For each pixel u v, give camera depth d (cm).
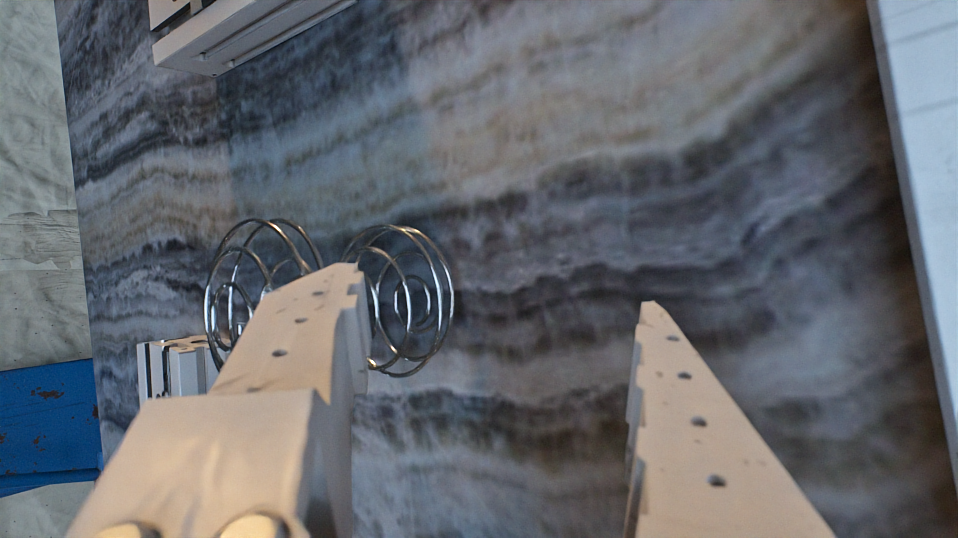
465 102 19.0
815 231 12.8
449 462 20.3
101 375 42.5
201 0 24.0
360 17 22.2
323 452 6.6
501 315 18.5
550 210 17.2
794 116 13.0
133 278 37.8
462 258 19.5
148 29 34.4
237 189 28.8
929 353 11.6
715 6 13.9
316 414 6.4
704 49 14.1
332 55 23.4
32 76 86.9
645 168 15.2
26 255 83.6
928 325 8.5
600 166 16.0
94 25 39.9
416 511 21.5
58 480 66.8
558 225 17.0
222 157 29.5
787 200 13.1
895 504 12.1
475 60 18.7
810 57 12.7
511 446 18.5
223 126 29.3
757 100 13.4
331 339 9.1
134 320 38.0
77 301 87.7
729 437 7.1
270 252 27.1
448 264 19.9
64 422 78.4
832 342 12.7
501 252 18.4
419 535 21.5
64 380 79.4
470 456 19.7
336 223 23.8
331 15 23.2
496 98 18.2
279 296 10.5
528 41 17.4
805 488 13.2
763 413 13.7
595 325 16.4
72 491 84.6
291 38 25.2
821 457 13.0
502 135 18.1
